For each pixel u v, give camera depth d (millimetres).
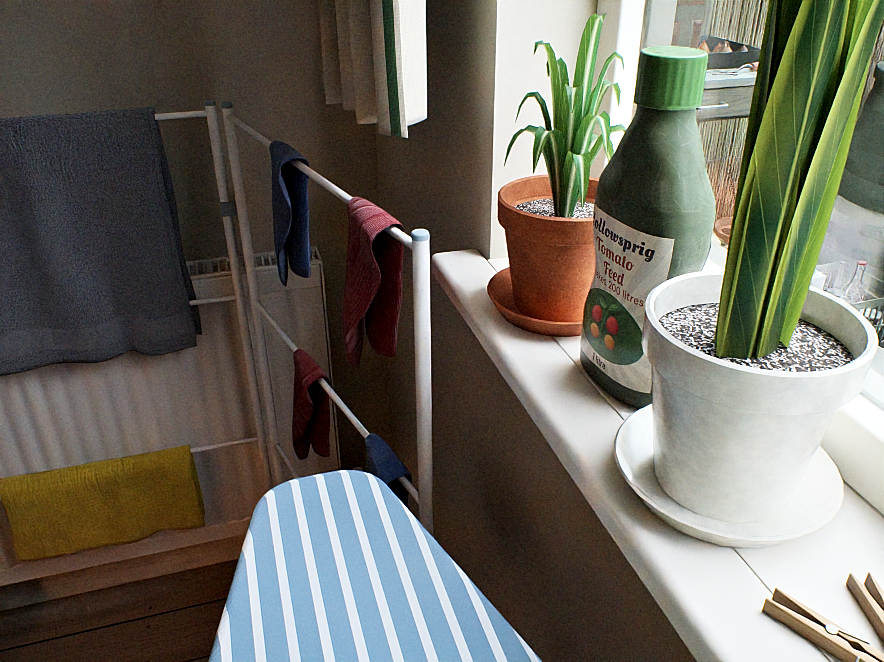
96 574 1610
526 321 688
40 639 1523
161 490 1392
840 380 405
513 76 755
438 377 1167
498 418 905
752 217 405
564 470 728
